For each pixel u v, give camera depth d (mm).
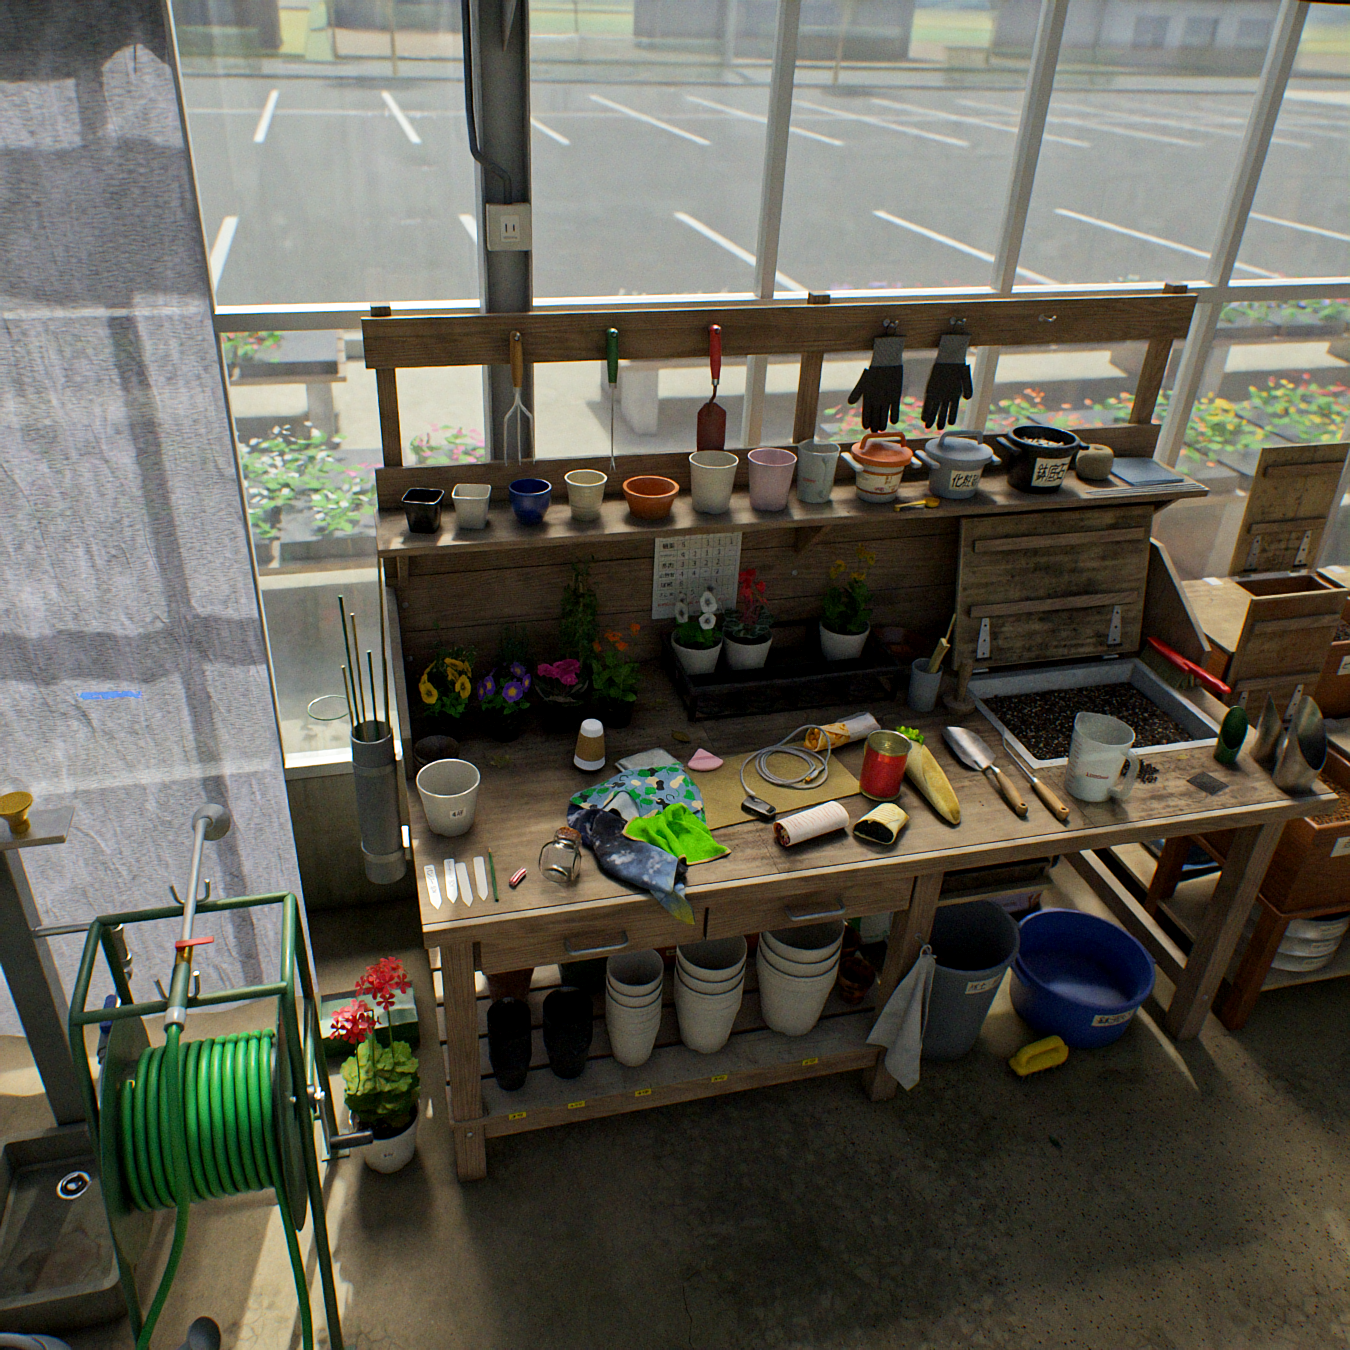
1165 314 2623
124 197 1791
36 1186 2329
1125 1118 2606
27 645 2119
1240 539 3026
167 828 2385
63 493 1995
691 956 2471
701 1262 2277
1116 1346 2159
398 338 2234
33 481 1975
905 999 2418
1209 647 2687
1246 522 3005
